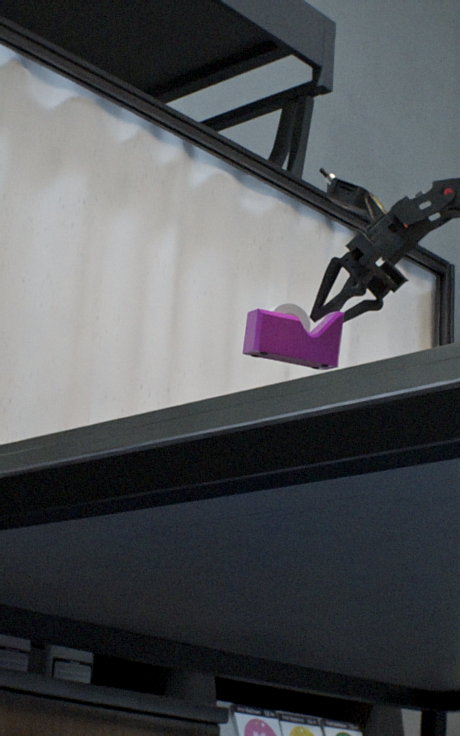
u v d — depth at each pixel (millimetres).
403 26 4460
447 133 4541
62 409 2182
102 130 2363
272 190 2657
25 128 2243
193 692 2830
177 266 2436
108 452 1163
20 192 2214
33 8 2953
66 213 2264
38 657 2854
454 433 938
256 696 3375
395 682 2545
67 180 2279
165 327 2380
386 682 2552
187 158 2509
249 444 1066
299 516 1333
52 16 2980
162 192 2448
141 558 1578
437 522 1323
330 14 4163
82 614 2003
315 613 1858
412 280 2948
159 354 2362
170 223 2438
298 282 2674
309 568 1569
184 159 2496
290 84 3951
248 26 2974
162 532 1441
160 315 2382
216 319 2480
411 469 1151
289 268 2652
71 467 1204
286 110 2935
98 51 3108
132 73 3192
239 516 1349
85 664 2764
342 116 4113
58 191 2264
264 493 1258
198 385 2422
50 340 2196
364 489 1222
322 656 2259
